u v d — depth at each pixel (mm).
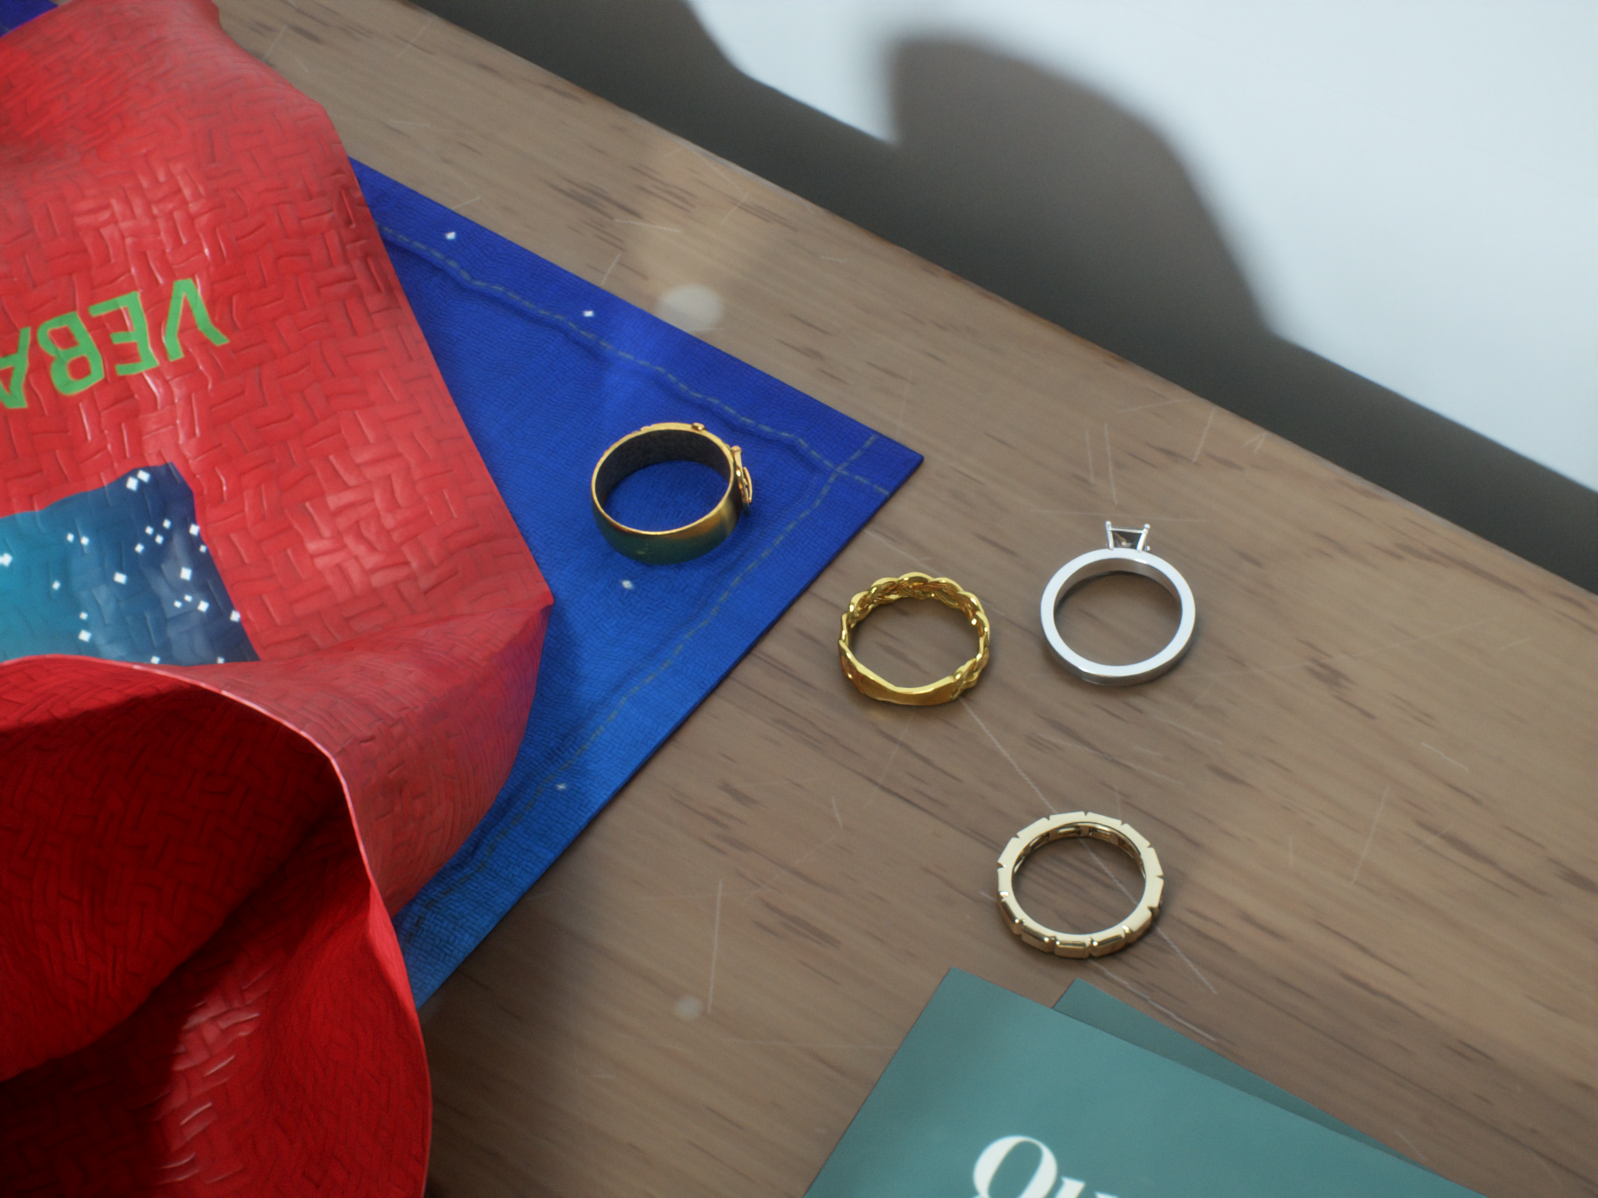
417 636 577
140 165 624
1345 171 626
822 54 683
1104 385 646
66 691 538
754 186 673
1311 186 633
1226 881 592
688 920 593
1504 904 588
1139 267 670
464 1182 570
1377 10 600
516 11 726
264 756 583
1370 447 665
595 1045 582
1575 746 603
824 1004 584
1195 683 613
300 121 630
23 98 648
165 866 573
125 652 615
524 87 688
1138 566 622
